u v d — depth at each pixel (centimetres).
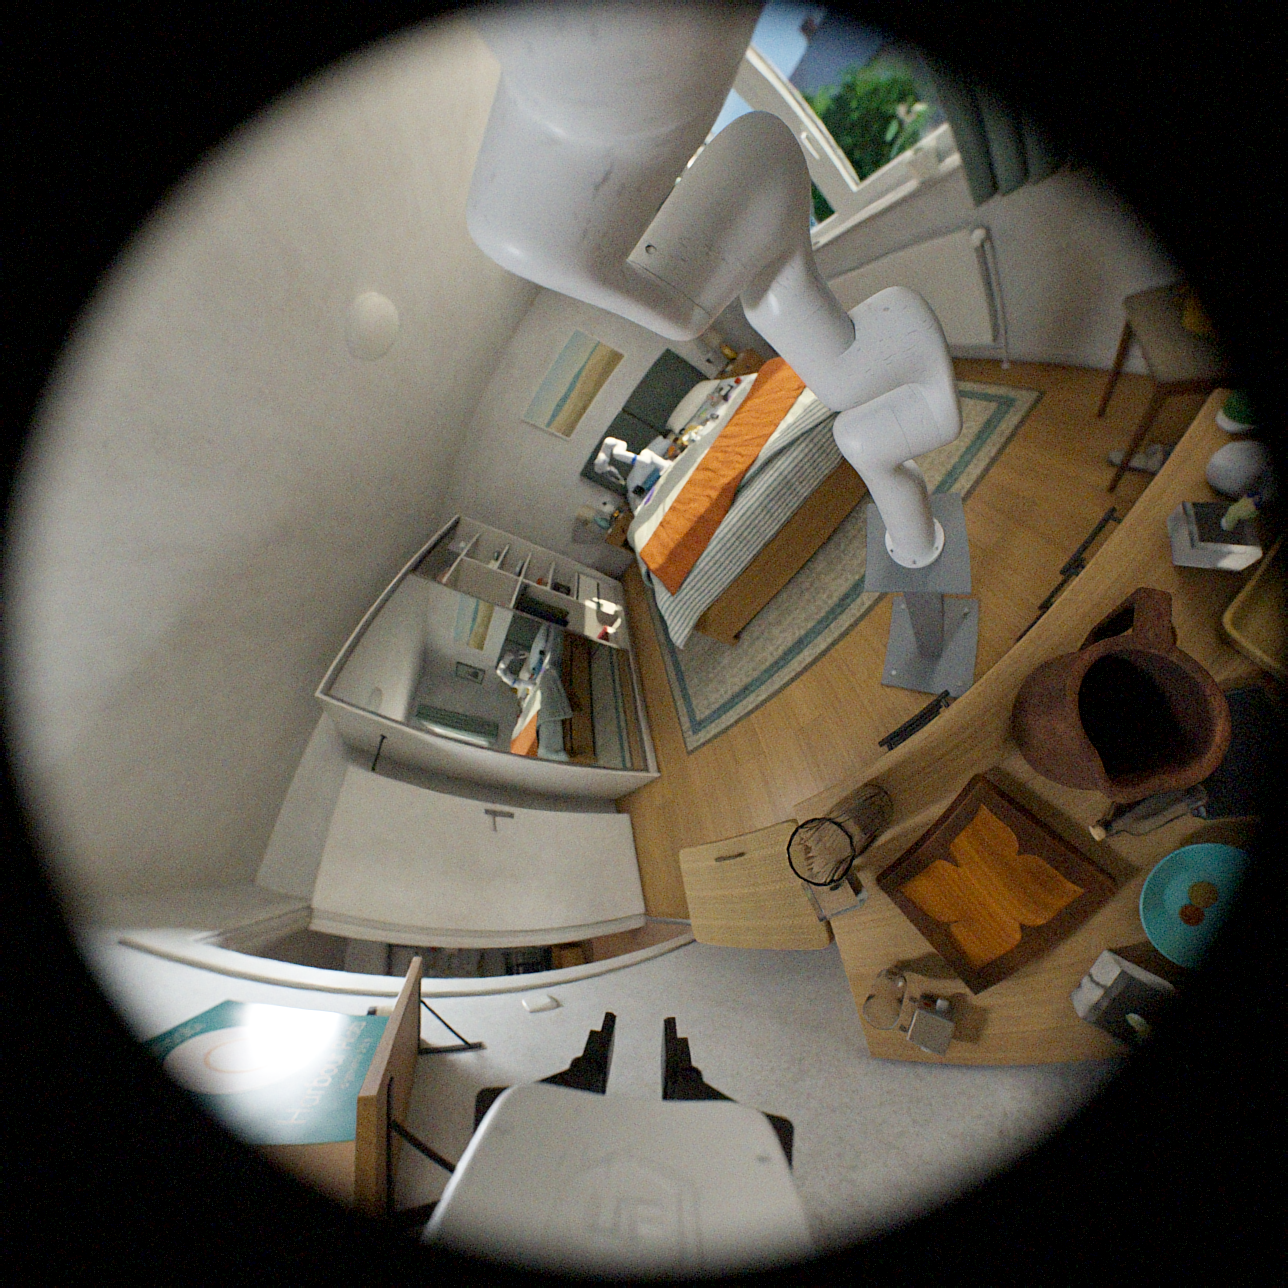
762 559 122.8
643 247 7.1
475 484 242.9
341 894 47.1
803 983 24.2
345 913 42.4
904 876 15.9
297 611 71.4
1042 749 7.0
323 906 37.5
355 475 83.5
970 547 58.0
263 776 46.6
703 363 191.3
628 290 7.6
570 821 160.4
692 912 55.8
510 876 110.6
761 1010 20.4
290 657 70.2
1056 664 7.5
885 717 78.6
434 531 253.3
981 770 14.8
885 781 25.3
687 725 175.0
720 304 10.5
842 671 101.9
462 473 229.8
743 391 120.2
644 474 228.2
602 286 6.9
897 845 19.7
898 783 23.6
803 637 124.7
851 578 108.1
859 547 106.7
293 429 34.9
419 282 38.2
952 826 14.4
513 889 105.3
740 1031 16.4
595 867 142.8
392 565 177.3
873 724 82.0
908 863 16.4
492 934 80.2
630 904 131.1
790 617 135.0
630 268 7.0
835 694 101.5
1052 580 29.5
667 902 123.0
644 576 159.7
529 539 305.1
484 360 136.6
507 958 182.5
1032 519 34.7
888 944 12.9
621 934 135.4
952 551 27.9
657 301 9.1
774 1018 17.3
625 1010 27.3
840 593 112.0
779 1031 14.0
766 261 7.1
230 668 33.6
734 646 163.9
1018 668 14.0
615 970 48.8
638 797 189.1
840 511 107.4
